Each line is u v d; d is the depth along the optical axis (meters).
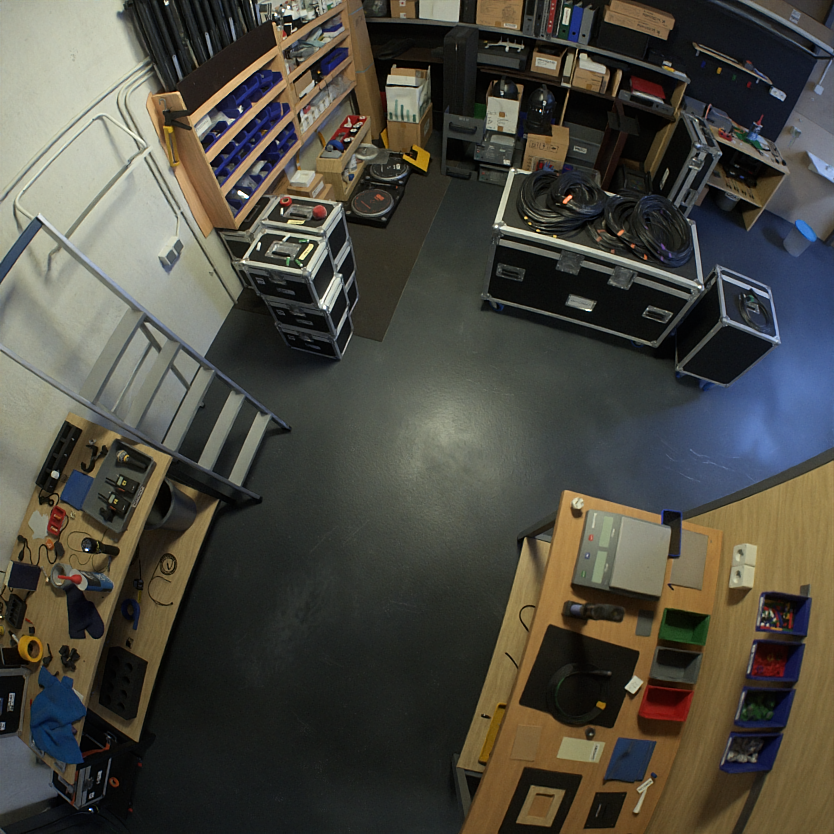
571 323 2.716
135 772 1.592
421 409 2.508
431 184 3.283
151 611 1.893
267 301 2.207
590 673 1.157
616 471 2.323
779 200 3.093
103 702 1.606
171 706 1.862
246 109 1.985
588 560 1.254
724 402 2.465
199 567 2.177
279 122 2.319
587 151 3.332
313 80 2.485
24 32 0.704
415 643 2.014
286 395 2.570
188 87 1.510
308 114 2.620
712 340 2.063
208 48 1.537
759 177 2.866
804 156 2.525
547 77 2.769
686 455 2.339
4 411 1.321
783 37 1.645
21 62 0.780
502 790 1.024
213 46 1.569
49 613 1.326
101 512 1.478
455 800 1.671
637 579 1.181
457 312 2.766
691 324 2.297
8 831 0.873
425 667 1.964
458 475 2.350
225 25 1.558
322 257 1.968
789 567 0.915
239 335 2.758
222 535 2.248
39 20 0.727
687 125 2.199
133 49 1.246
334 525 2.262
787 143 2.529
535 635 1.220
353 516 2.278
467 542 2.207
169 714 1.842
